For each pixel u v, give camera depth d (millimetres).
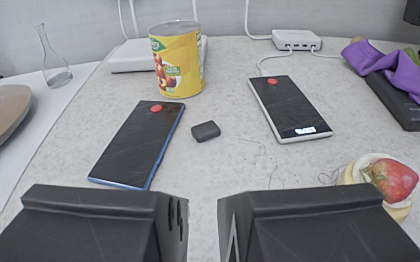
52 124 383
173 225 56
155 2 533
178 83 342
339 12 542
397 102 292
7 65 612
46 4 507
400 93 307
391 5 512
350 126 293
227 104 344
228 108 336
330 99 343
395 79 311
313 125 283
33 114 415
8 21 520
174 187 238
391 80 319
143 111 326
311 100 342
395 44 546
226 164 258
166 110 325
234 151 272
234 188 233
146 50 440
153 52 326
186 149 278
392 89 316
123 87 402
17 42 566
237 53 484
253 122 310
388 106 312
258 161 258
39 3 502
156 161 254
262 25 576
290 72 412
